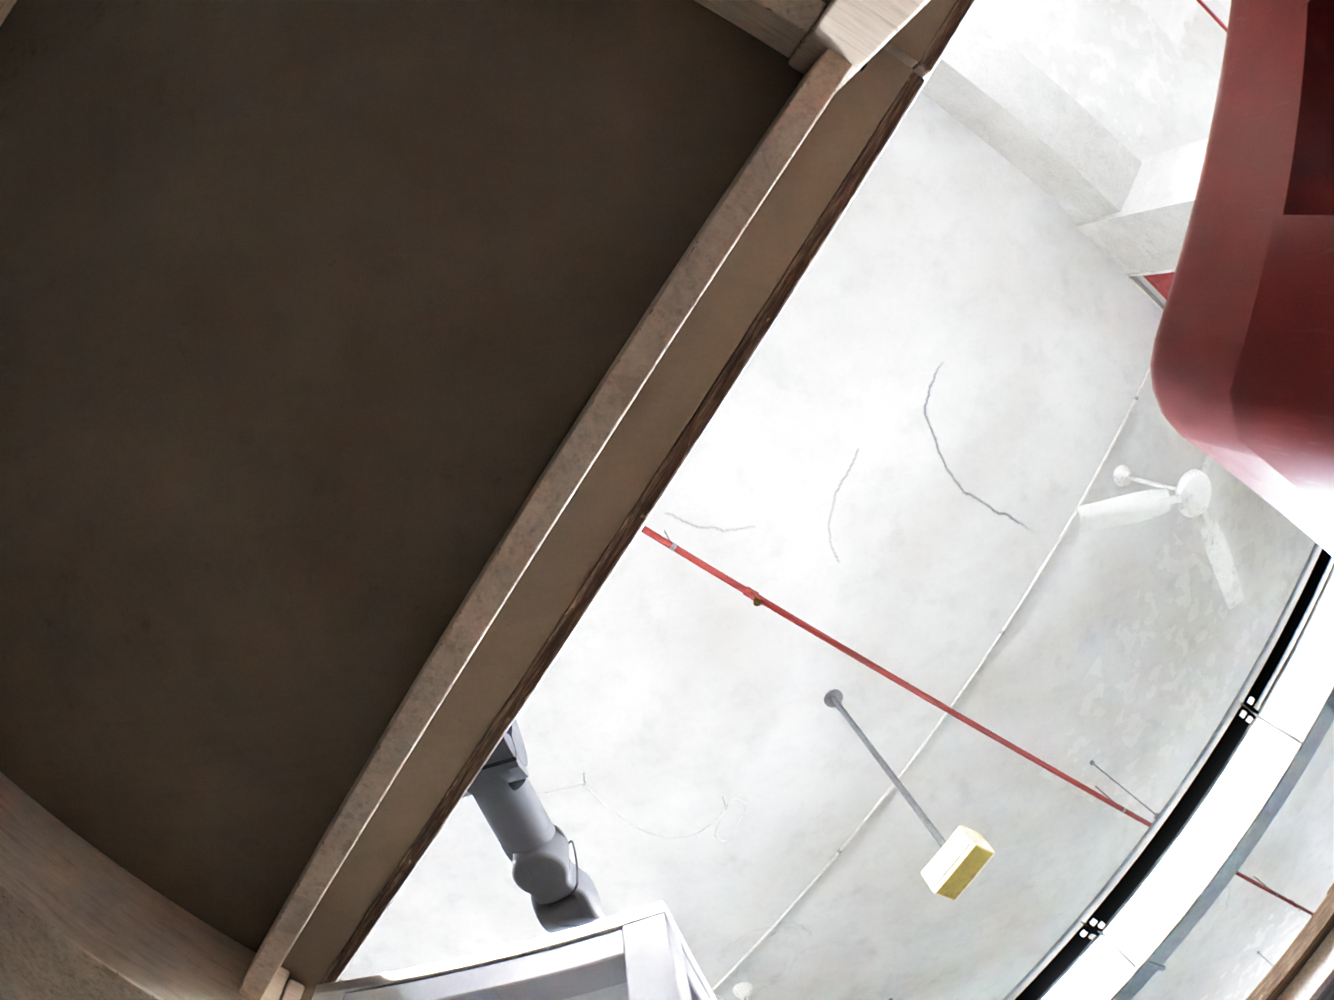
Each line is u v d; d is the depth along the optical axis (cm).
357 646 54.4
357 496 53.1
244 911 56.7
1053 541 342.7
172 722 54.2
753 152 49.1
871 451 330.9
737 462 327.6
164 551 52.5
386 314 51.7
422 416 52.7
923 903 364.7
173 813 55.2
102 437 51.1
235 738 54.7
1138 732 361.9
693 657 336.8
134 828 55.1
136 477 51.7
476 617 48.5
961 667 347.0
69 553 52.0
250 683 54.2
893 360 326.7
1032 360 331.1
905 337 325.9
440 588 54.3
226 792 55.2
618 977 52.1
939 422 331.5
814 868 355.8
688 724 340.7
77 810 54.6
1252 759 269.8
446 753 55.8
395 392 52.4
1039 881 370.0
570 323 52.6
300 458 52.5
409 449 52.9
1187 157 253.0
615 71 50.6
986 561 341.1
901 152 315.8
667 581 331.9
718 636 336.4
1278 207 21.2
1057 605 347.1
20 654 52.6
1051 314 329.1
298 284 51.0
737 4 47.4
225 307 50.8
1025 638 347.8
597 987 52.1
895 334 325.4
